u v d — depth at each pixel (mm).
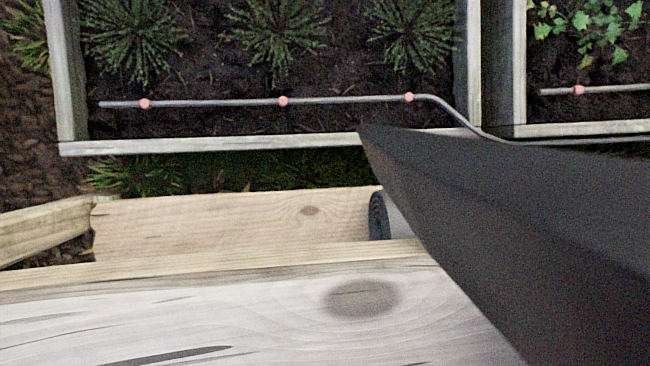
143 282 212
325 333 207
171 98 765
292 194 783
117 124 772
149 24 759
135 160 979
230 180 1005
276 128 794
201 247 767
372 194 749
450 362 213
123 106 726
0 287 265
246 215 774
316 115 800
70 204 702
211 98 781
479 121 784
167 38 735
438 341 212
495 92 849
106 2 717
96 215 747
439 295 212
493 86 855
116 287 207
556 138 1094
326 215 791
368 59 808
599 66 868
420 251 298
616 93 875
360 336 209
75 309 193
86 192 968
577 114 869
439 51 819
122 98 762
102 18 752
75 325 192
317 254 298
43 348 191
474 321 213
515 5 782
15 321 190
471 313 213
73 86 715
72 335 192
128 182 979
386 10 731
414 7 816
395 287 210
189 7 775
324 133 756
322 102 764
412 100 834
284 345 205
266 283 206
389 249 307
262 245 780
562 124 803
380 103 823
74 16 741
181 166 991
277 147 744
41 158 956
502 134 831
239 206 772
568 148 1096
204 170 997
